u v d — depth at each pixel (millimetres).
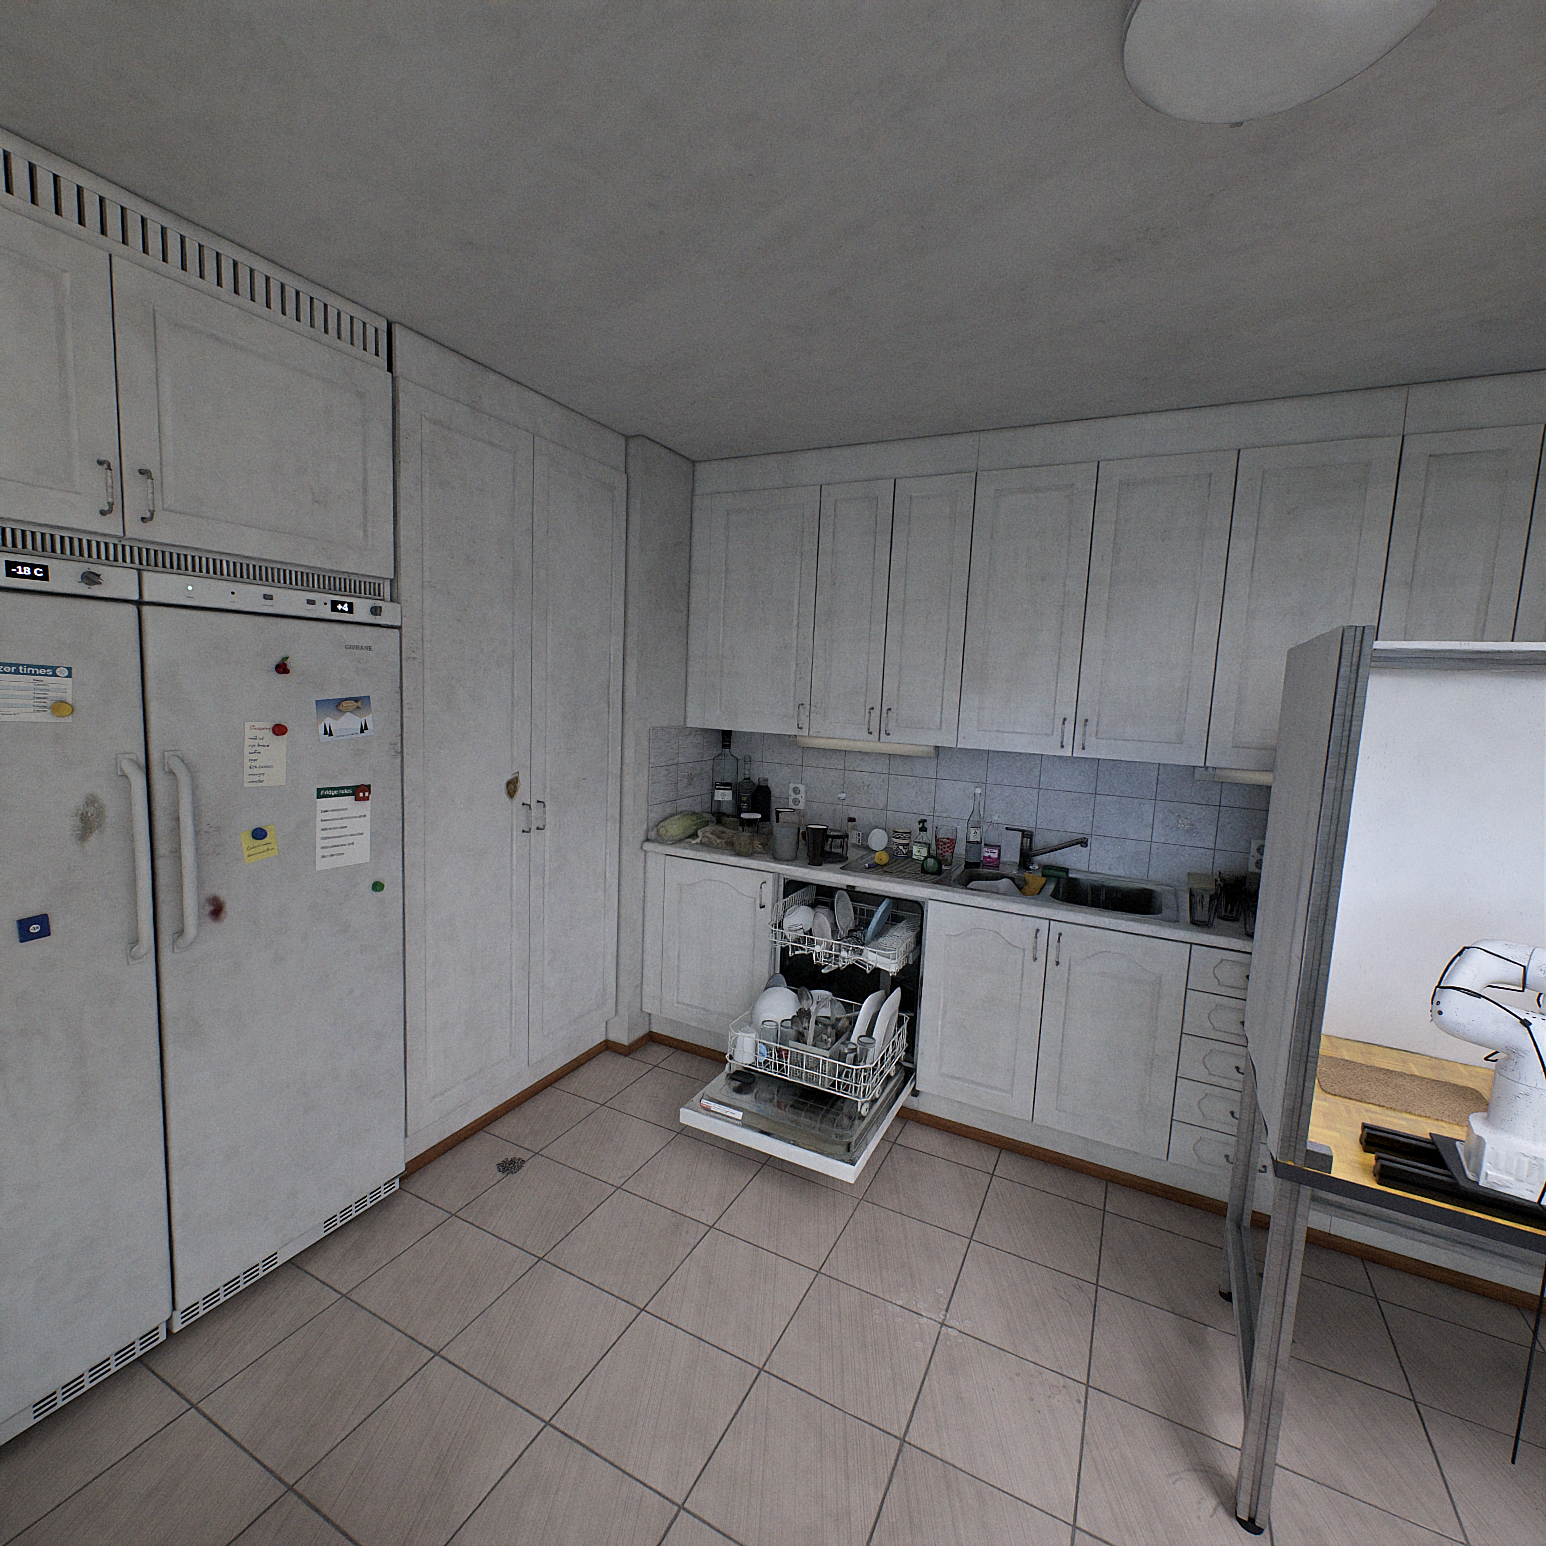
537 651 2598
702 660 3286
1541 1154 1217
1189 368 2114
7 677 1363
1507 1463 1608
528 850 2645
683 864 3084
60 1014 1476
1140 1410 1692
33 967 1433
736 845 2965
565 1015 2901
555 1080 2942
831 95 1192
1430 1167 1305
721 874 3005
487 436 2329
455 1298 1913
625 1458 1539
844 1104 2434
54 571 1407
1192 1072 2296
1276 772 1828
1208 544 2396
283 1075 1882
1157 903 2691
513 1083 2754
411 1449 1539
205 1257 1756
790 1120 2328
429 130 1309
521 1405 1643
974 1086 2610
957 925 2589
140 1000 1594
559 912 2818
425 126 1300
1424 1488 1549
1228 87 1039
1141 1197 2415
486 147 1345
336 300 1901
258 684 1747
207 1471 1481
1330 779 1292
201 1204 1738
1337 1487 1543
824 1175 2455
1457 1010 1312
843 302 1834
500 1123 2661
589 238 1612
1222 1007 2247
